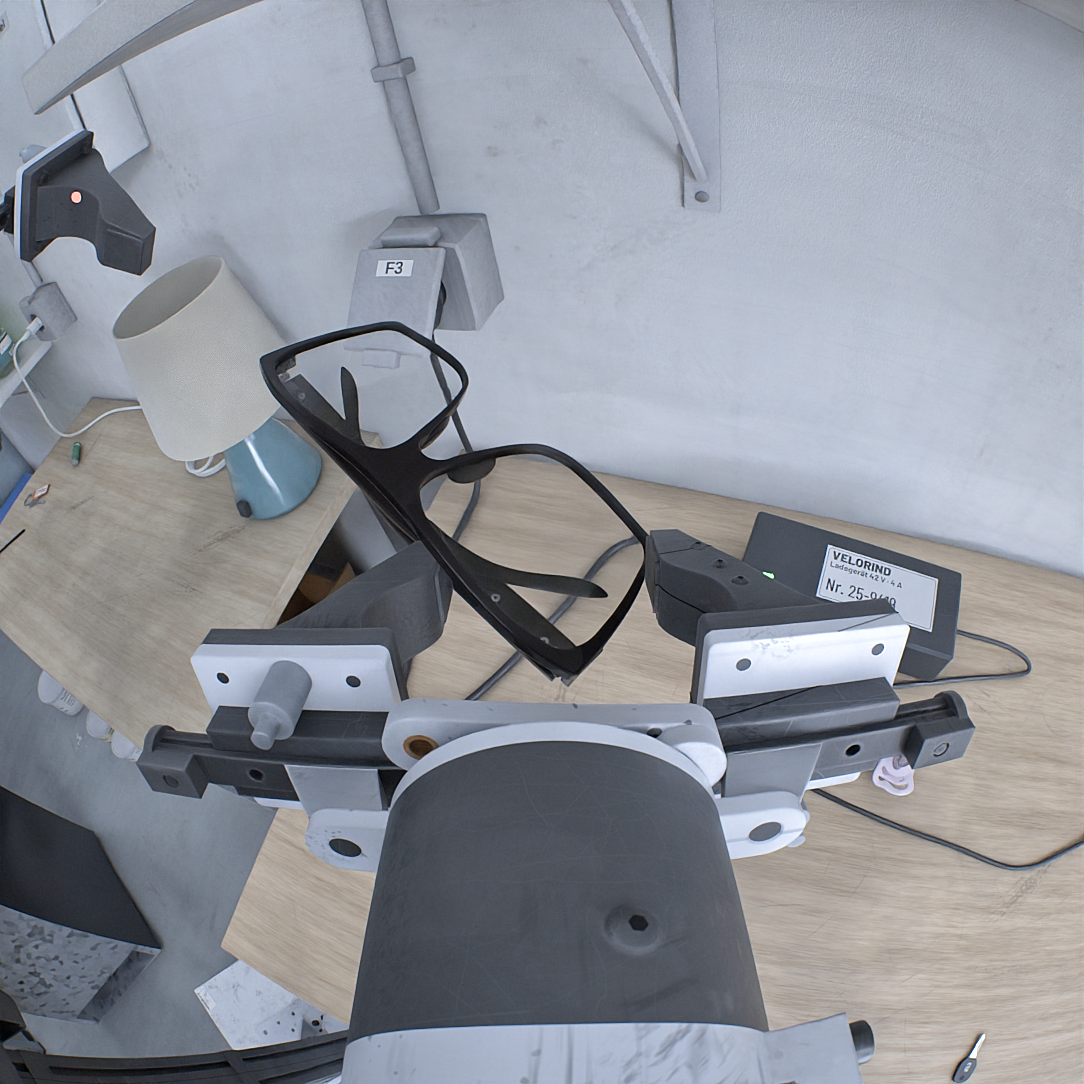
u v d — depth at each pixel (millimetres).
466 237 408
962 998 283
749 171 331
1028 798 362
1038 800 358
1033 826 347
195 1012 1000
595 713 96
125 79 351
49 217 161
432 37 307
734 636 110
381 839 94
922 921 332
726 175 339
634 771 80
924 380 402
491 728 87
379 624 152
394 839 79
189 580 611
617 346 493
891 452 471
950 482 467
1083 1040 202
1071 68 161
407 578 159
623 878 64
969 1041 256
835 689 113
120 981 1003
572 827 70
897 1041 278
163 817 1329
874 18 211
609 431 580
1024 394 365
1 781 1401
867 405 444
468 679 507
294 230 487
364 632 117
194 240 527
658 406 532
